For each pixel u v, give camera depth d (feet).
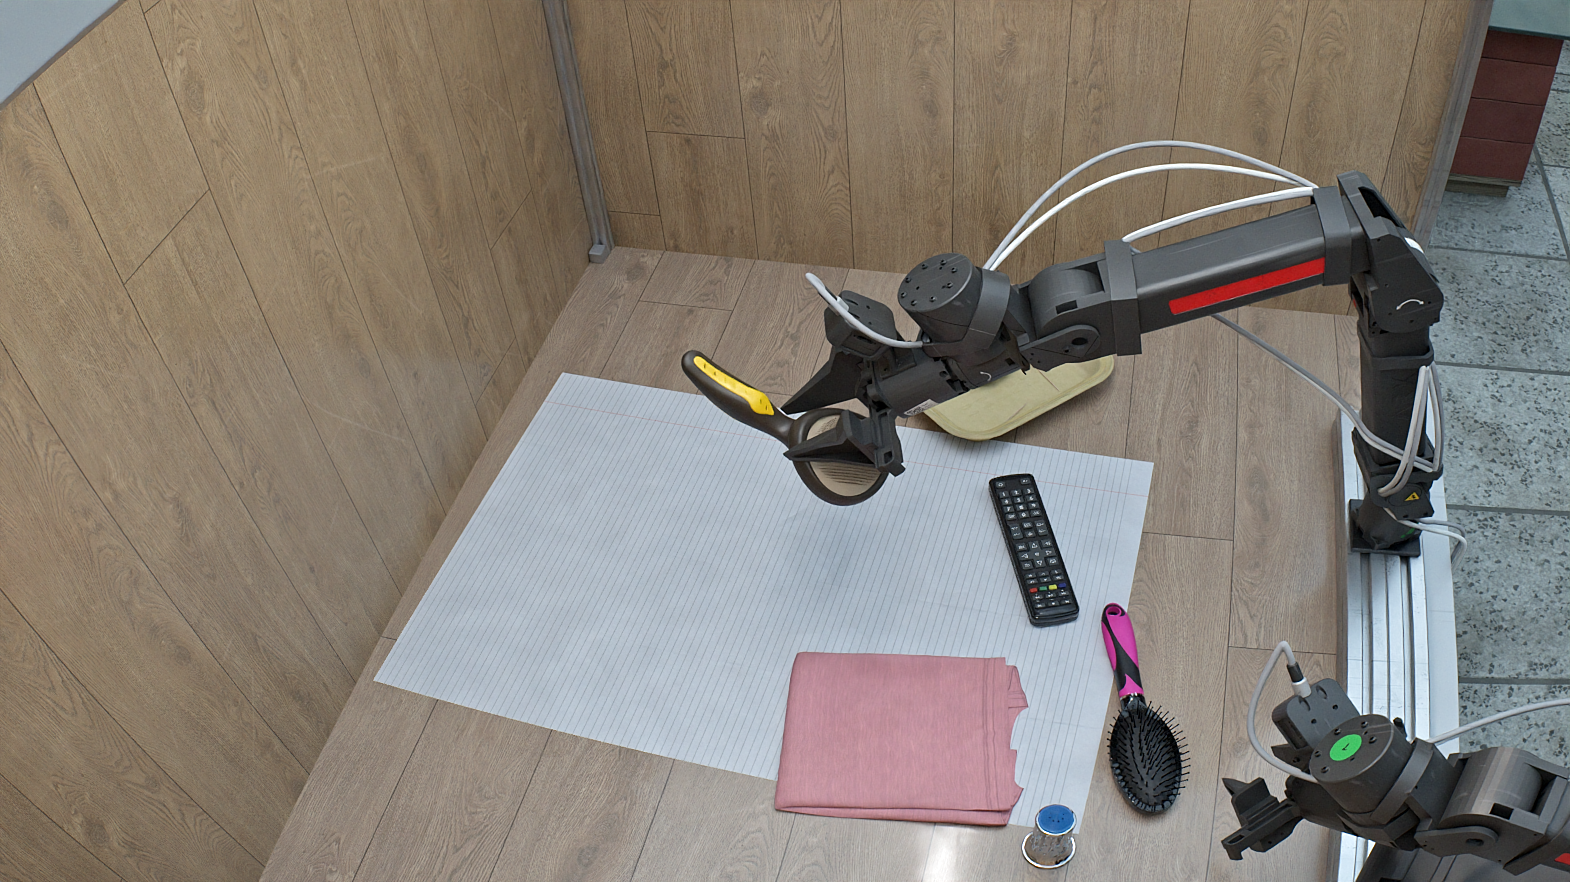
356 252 3.794
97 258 2.686
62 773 2.530
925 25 4.656
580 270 5.529
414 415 4.245
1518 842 2.312
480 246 4.596
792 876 3.419
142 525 2.900
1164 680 3.879
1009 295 3.382
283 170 3.378
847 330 3.323
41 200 2.484
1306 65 4.435
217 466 3.201
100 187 2.671
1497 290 8.799
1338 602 4.020
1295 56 4.421
